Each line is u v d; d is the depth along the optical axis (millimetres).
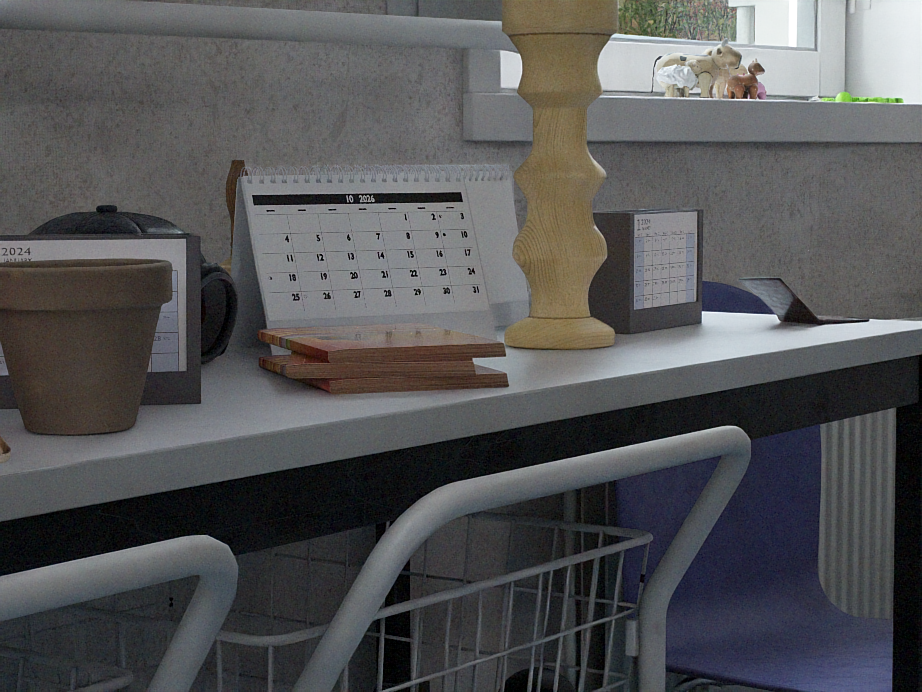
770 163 2924
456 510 1323
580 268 1792
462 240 1835
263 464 1255
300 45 2367
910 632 2066
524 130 2579
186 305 1390
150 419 1317
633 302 1938
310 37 2111
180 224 2274
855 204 3057
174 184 2266
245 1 2313
